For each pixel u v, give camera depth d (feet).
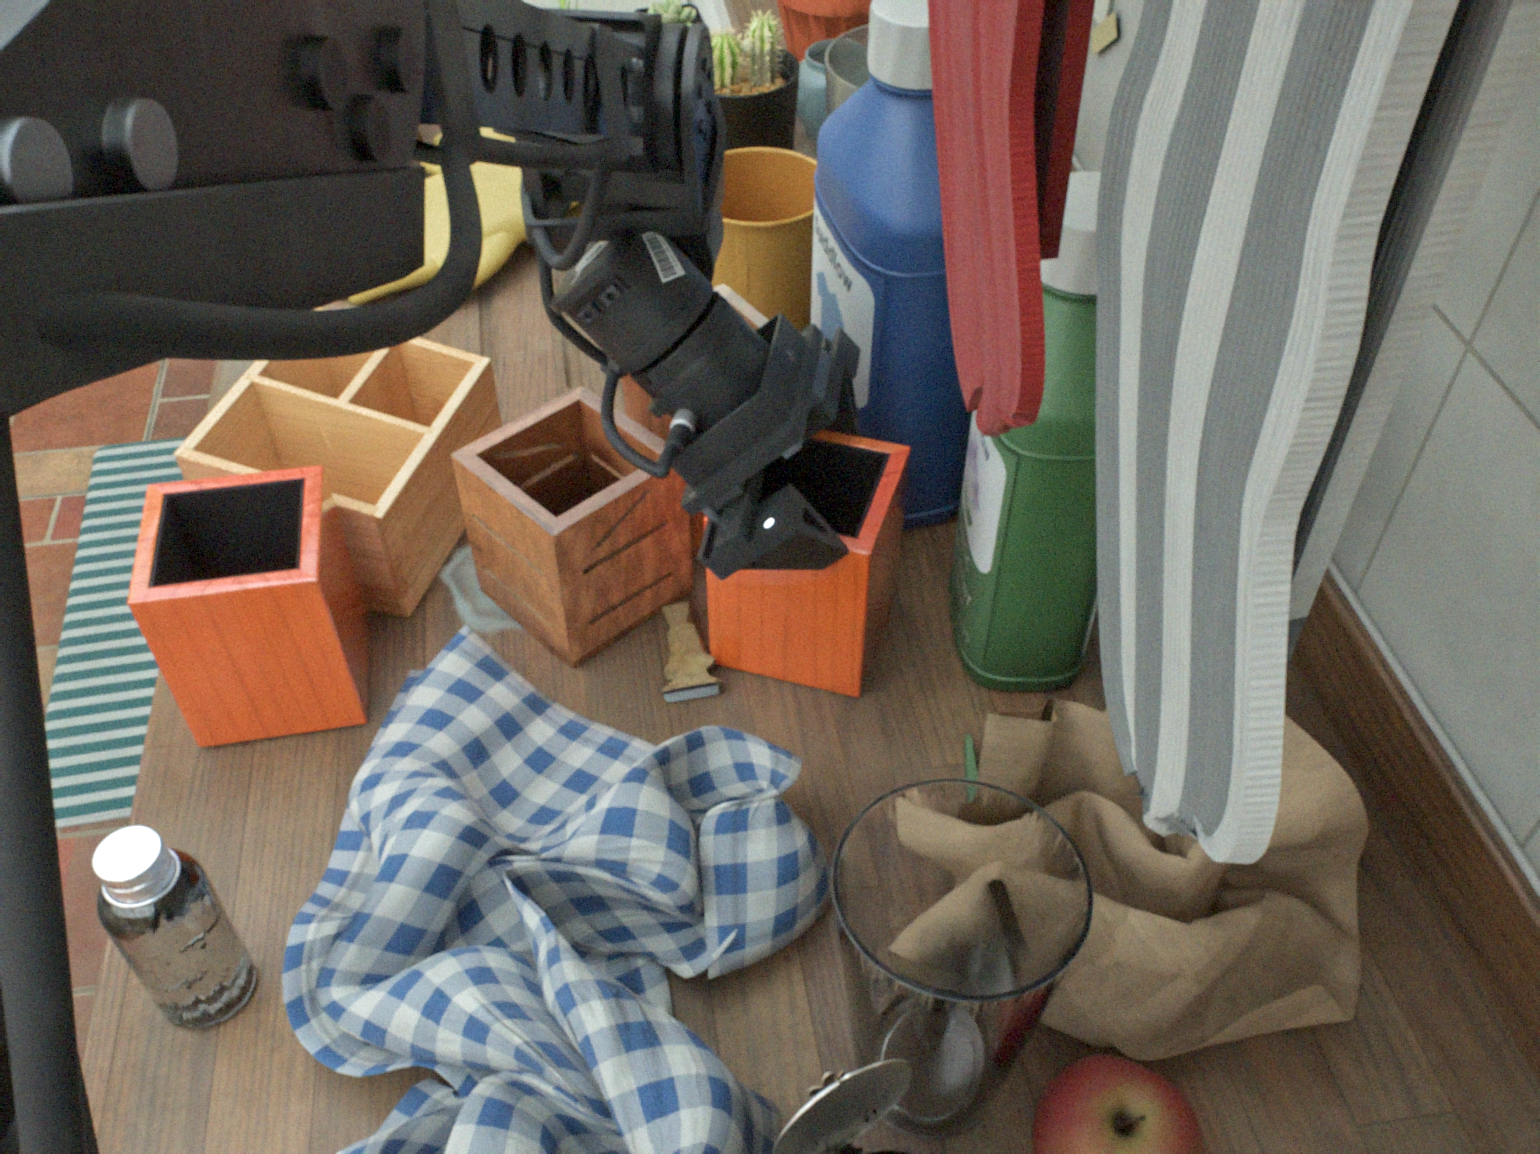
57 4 0.437
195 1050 1.947
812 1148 1.601
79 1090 0.488
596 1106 1.634
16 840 0.437
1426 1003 1.991
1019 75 1.053
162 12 0.495
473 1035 1.711
